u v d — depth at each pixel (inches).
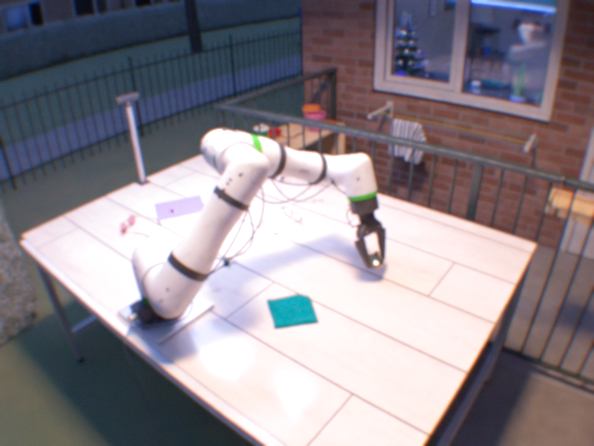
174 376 48.06
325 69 144.84
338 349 50.94
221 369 48.67
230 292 60.42
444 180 137.62
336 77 143.84
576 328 75.71
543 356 89.79
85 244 71.87
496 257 65.61
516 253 66.32
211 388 46.36
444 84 125.66
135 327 53.19
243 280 62.66
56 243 72.39
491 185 128.93
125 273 64.60
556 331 95.96
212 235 45.35
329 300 58.50
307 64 148.11
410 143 79.86
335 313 56.28
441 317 54.86
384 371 47.82
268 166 45.19
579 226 117.83
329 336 52.80
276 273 63.89
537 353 90.69
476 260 65.13
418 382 46.25
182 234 73.80
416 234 71.89
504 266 63.56
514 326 98.43
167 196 86.33
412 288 60.06
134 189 89.75
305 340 52.34
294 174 56.85
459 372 47.07
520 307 103.93
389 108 136.59
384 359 49.33
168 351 51.06
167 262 45.98
